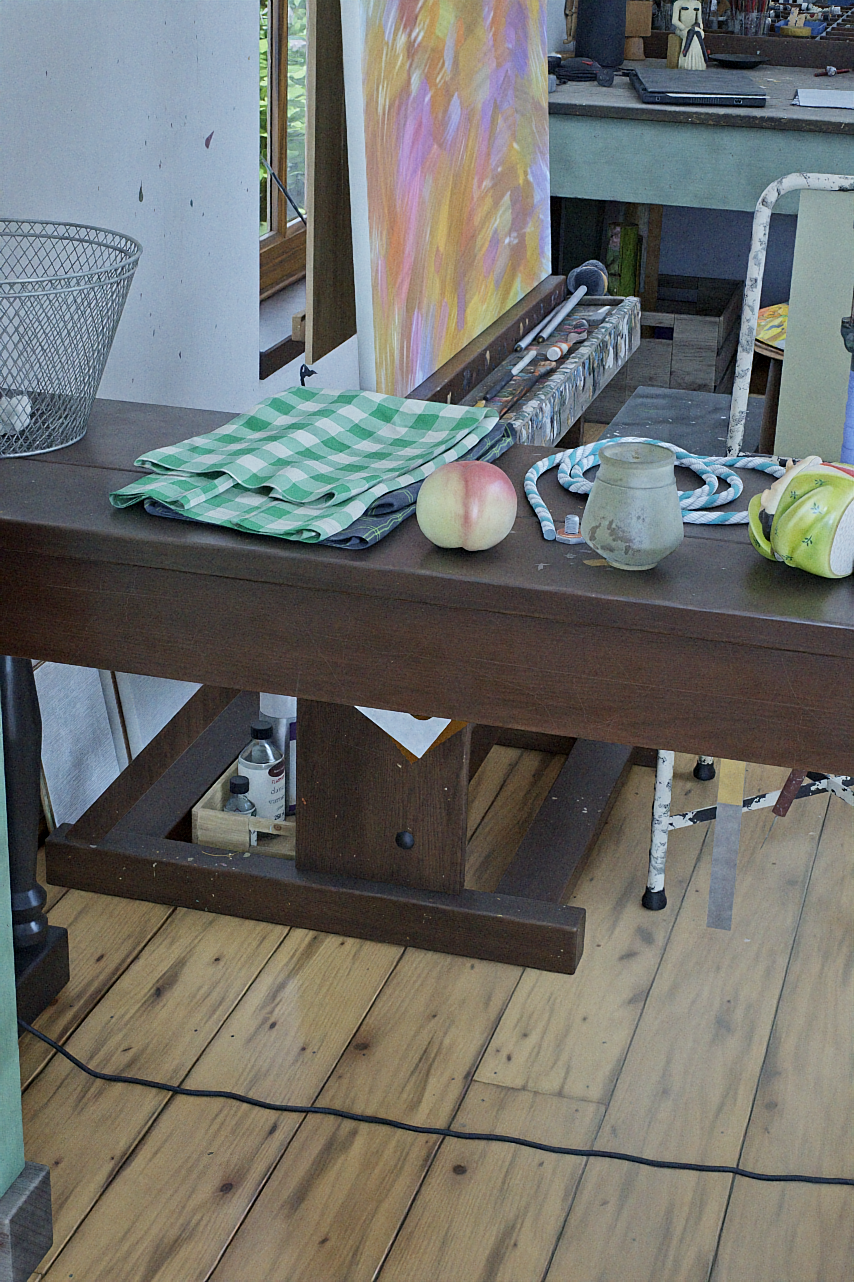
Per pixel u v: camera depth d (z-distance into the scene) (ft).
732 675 5.592
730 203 14.115
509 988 8.181
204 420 6.989
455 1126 7.314
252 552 5.793
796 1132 7.338
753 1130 7.341
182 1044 7.744
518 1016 7.994
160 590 5.991
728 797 7.038
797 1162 7.173
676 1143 7.255
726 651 5.573
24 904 7.773
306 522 5.907
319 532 5.788
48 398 6.458
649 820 9.590
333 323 8.285
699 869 9.156
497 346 8.494
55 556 6.049
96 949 8.366
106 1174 6.996
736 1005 8.114
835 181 8.916
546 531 5.926
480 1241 6.726
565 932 8.219
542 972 8.303
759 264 9.100
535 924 8.245
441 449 6.464
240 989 8.117
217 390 10.699
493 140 8.533
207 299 10.403
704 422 11.498
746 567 5.774
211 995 8.069
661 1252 6.699
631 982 8.251
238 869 8.572
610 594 5.546
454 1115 7.407
